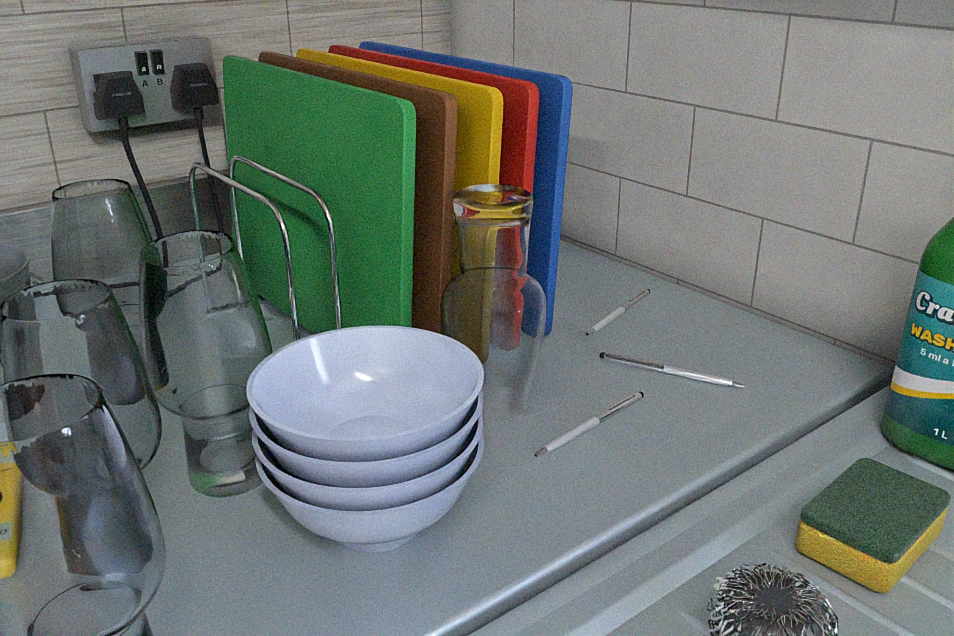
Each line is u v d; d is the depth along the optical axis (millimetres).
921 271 627
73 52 900
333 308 803
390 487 494
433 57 880
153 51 928
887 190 763
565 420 713
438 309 737
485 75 756
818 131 801
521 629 503
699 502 609
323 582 539
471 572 547
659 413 721
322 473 496
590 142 1044
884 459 668
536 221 804
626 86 975
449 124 678
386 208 692
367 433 572
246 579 542
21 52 887
